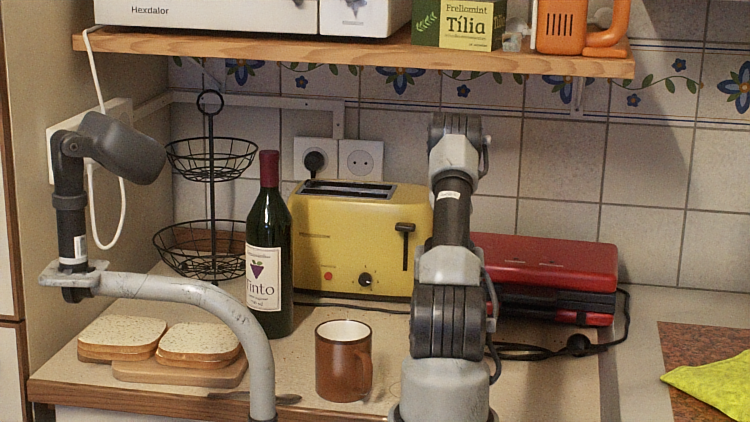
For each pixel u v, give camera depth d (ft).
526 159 6.467
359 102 6.553
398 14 5.393
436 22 5.164
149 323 5.475
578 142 6.380
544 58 4.962
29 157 5.022
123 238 6.188
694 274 6.484
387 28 5.126
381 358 5.464
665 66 6.167
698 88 6.173
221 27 5.260
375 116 6.556
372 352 5.531
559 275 5.792
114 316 5.552
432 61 5.057
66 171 3.457
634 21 6.126
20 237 4.996
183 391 5.064
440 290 3.582
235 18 5.235
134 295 3.545
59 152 3.428
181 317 5.915
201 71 6.300
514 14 6.235
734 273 6.438
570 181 6.456
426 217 6.041
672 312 6.143
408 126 6.537
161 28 5.631
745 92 6.129
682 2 6.052
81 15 5.446
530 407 4.987
